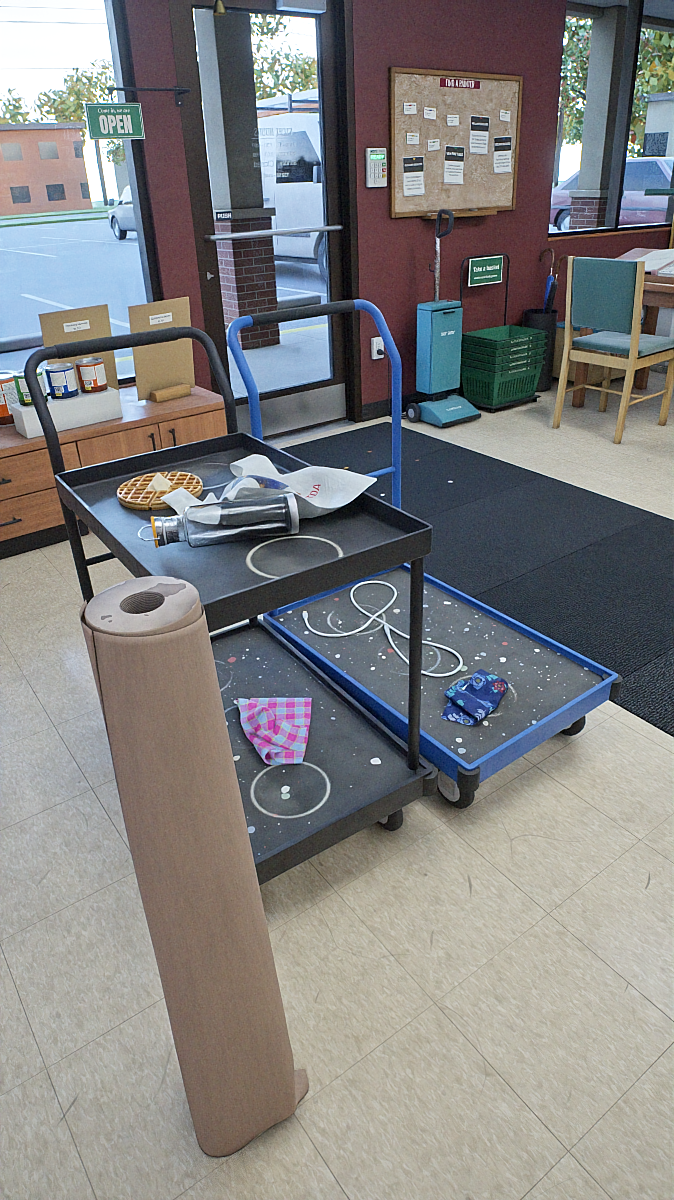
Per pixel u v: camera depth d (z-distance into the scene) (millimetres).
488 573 2679
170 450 1676
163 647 711
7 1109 1159
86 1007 1311
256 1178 1067
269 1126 1103
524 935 1409
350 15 3400
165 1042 1252
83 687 2171
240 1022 967
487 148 4140
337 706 1744
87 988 1344
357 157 3712
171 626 711
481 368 4401
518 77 4064
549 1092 1157
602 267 3592
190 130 3196
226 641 2007
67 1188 1060
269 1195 1047
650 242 5329
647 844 1587
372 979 1343
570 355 3973
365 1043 1240
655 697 2019
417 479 3526
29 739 1972
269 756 1597
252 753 1611
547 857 1569
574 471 3565
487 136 4109
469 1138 1104
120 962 1389
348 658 1915
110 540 1297
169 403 3179
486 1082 1176
